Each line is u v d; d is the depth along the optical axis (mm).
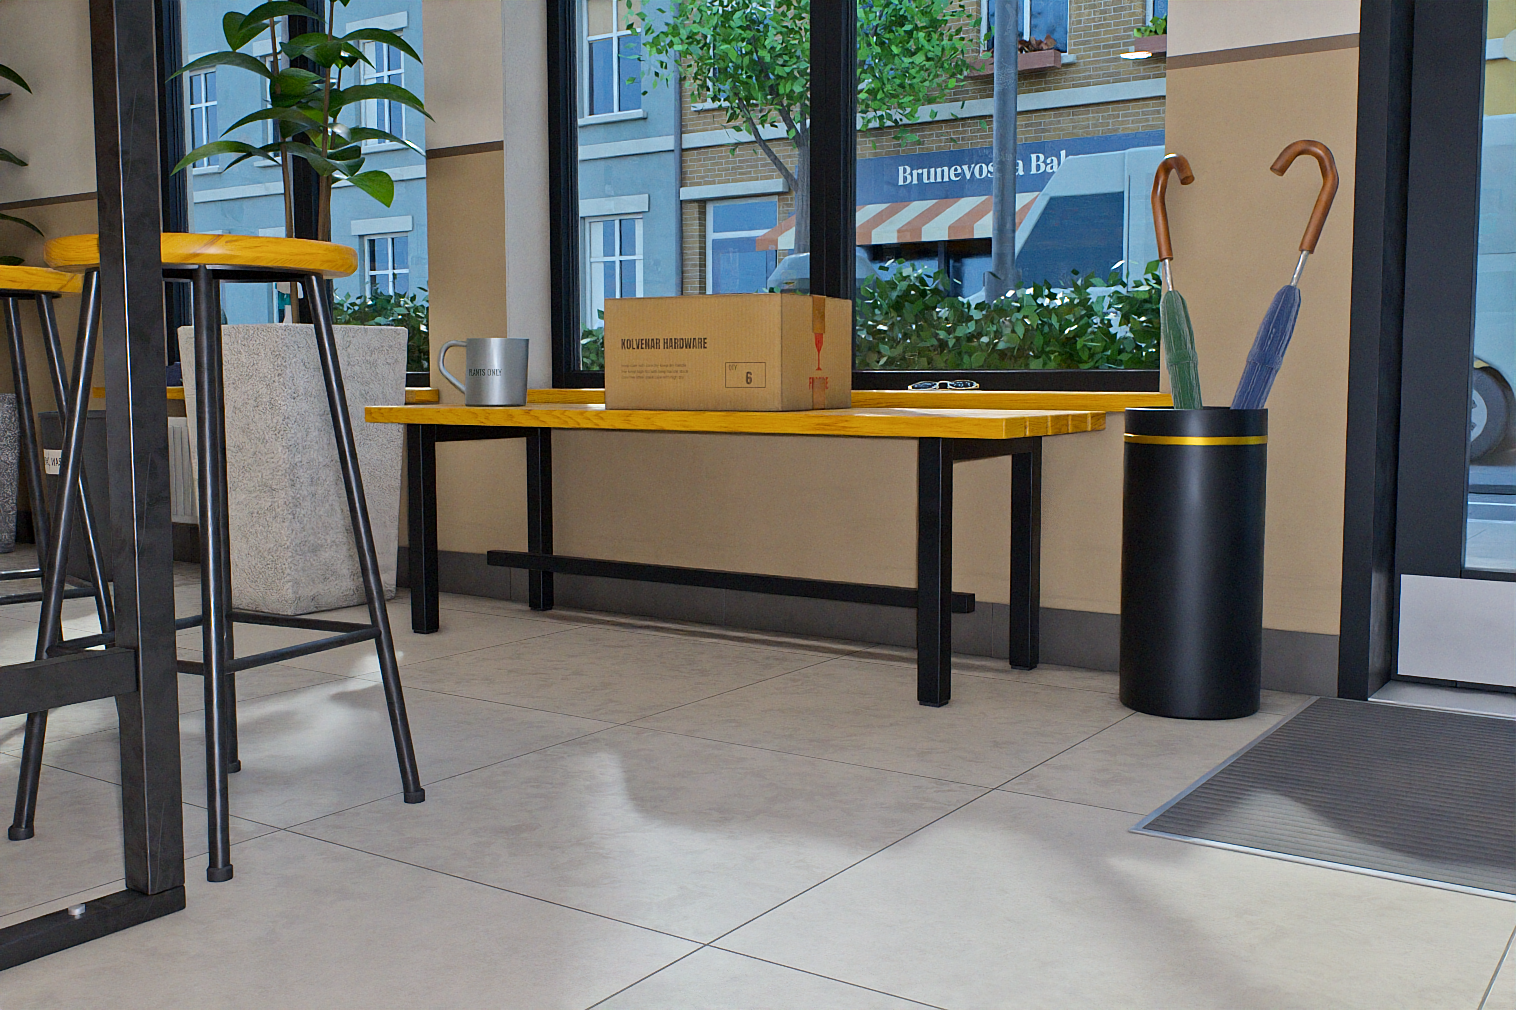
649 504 3086
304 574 3131
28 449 2206
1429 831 1633
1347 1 2237
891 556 2763
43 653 1619
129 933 1355
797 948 1316
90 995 1220
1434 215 2324
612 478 3138
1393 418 2353
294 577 3111
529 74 3302
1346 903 1424
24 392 2187
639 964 1281
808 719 2183
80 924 1326
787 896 1446
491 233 3286
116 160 1325
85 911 1345
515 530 3312
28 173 4329
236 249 1508
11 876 1509
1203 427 2134
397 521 3333
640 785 1836
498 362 2895
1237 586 2160
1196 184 2387
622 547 3136
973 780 1855
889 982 1242
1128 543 2233
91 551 2057
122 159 1324
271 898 1444
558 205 3359
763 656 2668
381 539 3298
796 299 2491
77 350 1607
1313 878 1494
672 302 2544
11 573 2225
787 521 2891
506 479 3316
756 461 2922
